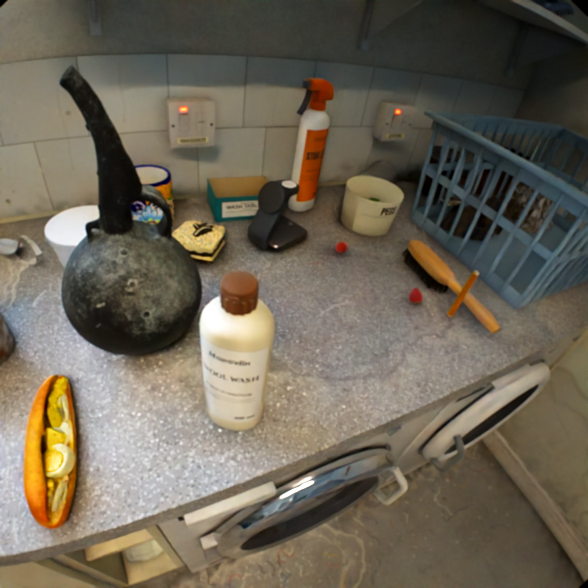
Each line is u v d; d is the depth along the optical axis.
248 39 0.615
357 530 1.123
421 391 0.476
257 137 0.751
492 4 0.659
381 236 0.760
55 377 0.392
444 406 0.751
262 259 0.646
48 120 0.559
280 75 0.679
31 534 0.290
